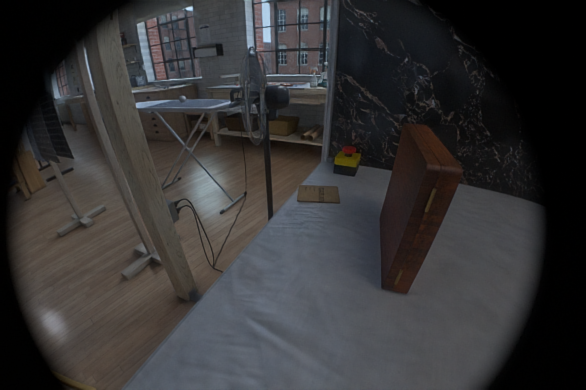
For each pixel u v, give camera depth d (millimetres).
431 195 256
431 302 348
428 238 292
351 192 641
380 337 309
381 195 624
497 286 360
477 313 324
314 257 441
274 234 500
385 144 720
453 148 635
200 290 1379
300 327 327
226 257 1602
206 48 3450
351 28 581
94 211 2075
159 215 987
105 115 732
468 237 471
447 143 635
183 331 325
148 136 4143
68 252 1671
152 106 1794
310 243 473
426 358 279
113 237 1815
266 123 1056
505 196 612
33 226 1984
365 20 555
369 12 539
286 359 291
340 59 640
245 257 446
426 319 325
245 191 2245
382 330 317
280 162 2992
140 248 1632
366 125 714
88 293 1353
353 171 712
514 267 391
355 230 504
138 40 3990
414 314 334
